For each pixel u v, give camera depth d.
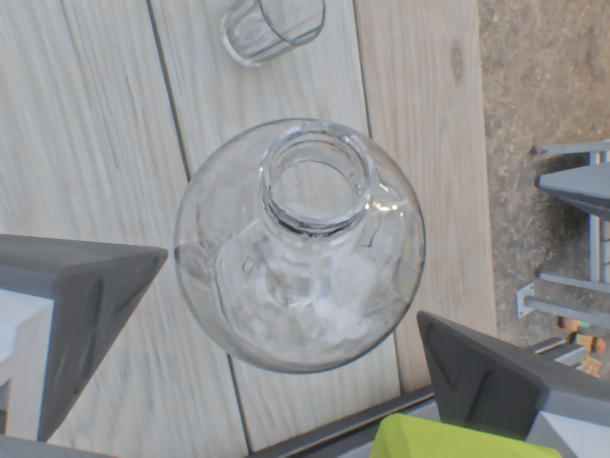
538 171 1.965
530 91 1.856
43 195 0.221
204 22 0.258
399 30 0.347
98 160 0.234
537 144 1.936
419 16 0.358
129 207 0.245
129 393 0.256
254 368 0.303
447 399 0.096
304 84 0.302
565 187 0.143
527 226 1.962
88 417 0.245
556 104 1.988
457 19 0.384
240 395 0.301
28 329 0.057
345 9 0.315
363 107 0.334
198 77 0.259
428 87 0.373
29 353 0.058
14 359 0.055
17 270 0.060
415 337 0.398
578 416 0.067
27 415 0.062
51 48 0.217
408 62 0.356
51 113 0.219
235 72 0.272
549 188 0.145
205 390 0.284
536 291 2.067
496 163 1.779
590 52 2.113
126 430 0.258
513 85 1.783
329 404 0.347
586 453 0.059
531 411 0.068
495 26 1.675
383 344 0.375
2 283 0.061
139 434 0.262
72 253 0.077
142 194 0.248
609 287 1.775
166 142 0.253
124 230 0.245
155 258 0.111
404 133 0.362
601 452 0.060
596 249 1.785
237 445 0.302
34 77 0.214
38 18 0.213
